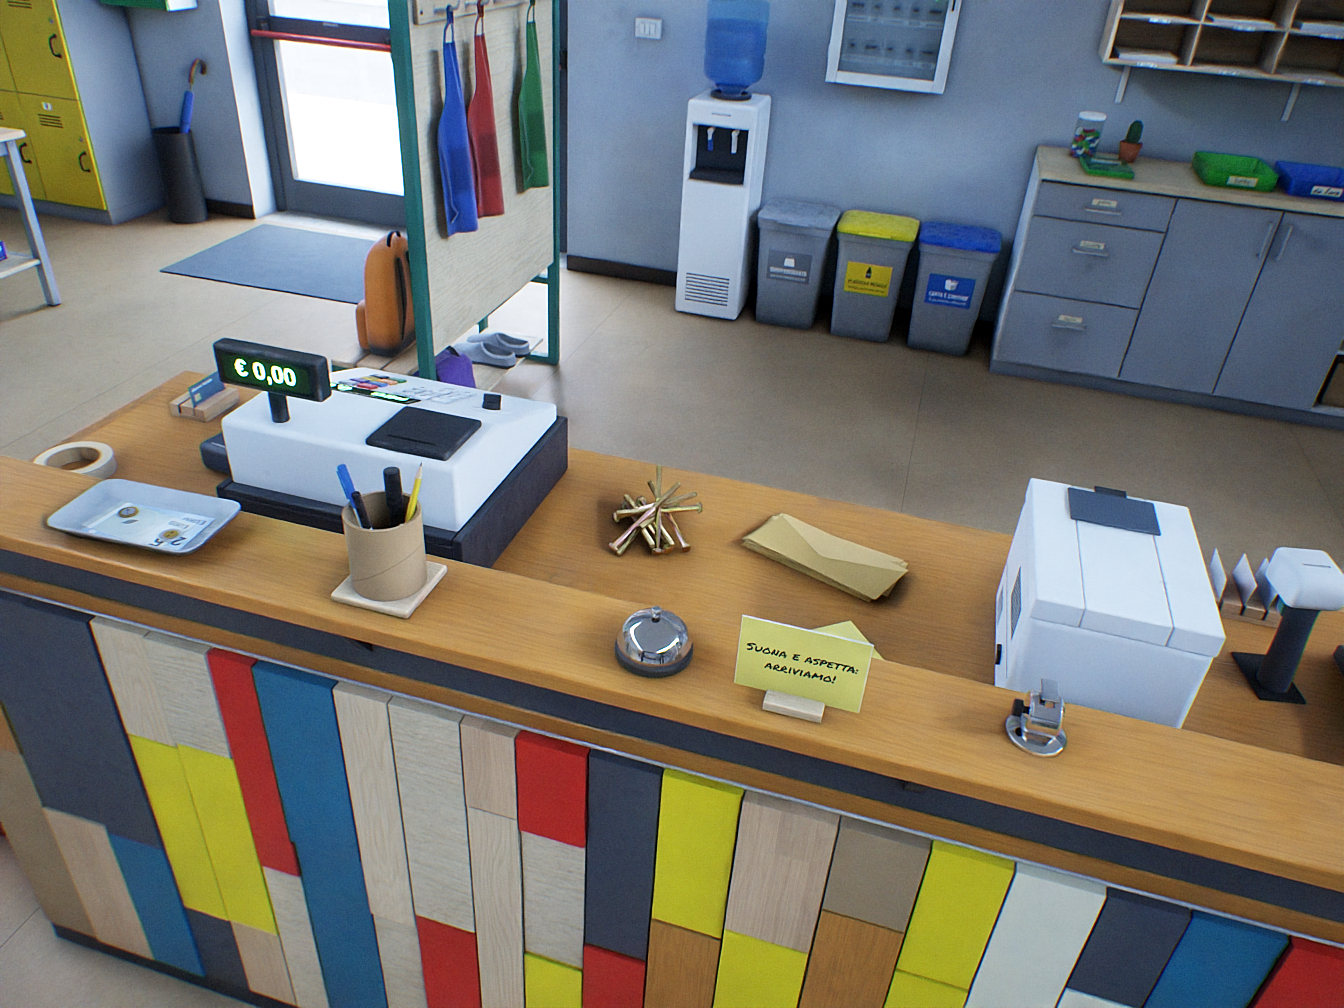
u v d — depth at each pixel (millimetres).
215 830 1513
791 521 1556
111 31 5114
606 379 4107
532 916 1389
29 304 4413
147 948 1778
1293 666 1279
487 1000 1532
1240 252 3818
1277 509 3525
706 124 4285
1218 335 3993
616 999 1425
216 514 1223
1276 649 1284
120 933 1779
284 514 1371
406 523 1060
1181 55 3868
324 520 1355
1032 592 1123
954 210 4510
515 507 1470
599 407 3888
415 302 2989
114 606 1324
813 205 4592
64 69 4936
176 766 1456
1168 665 1094
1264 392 4053
